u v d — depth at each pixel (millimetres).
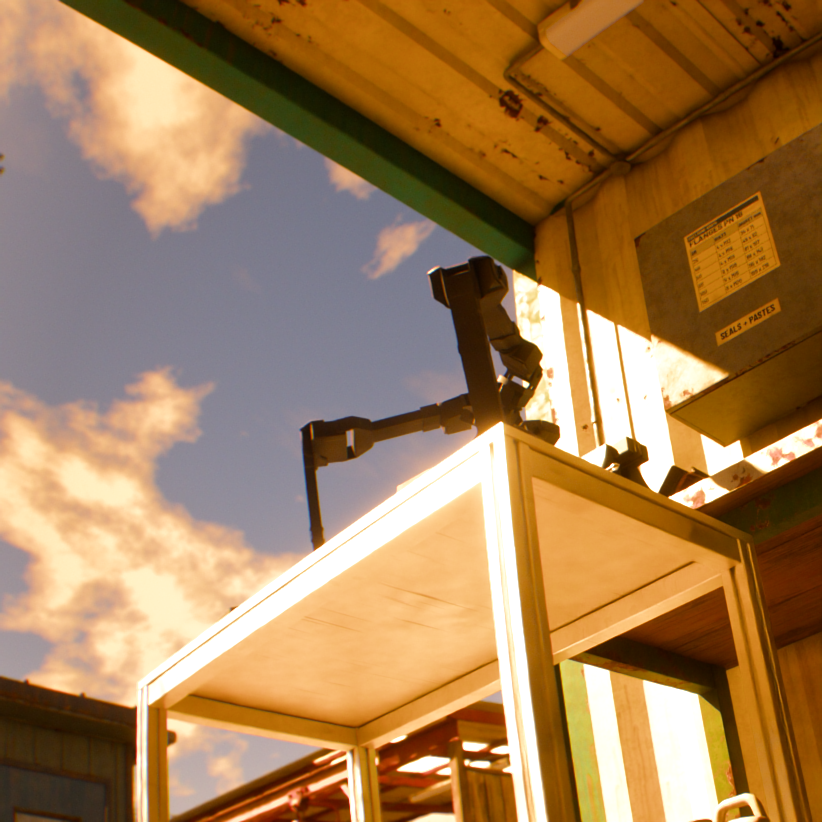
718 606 1954
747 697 1426
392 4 2331
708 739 2166
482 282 1509
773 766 1382
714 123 2826
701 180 2764
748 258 2271
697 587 1536
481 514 1313
